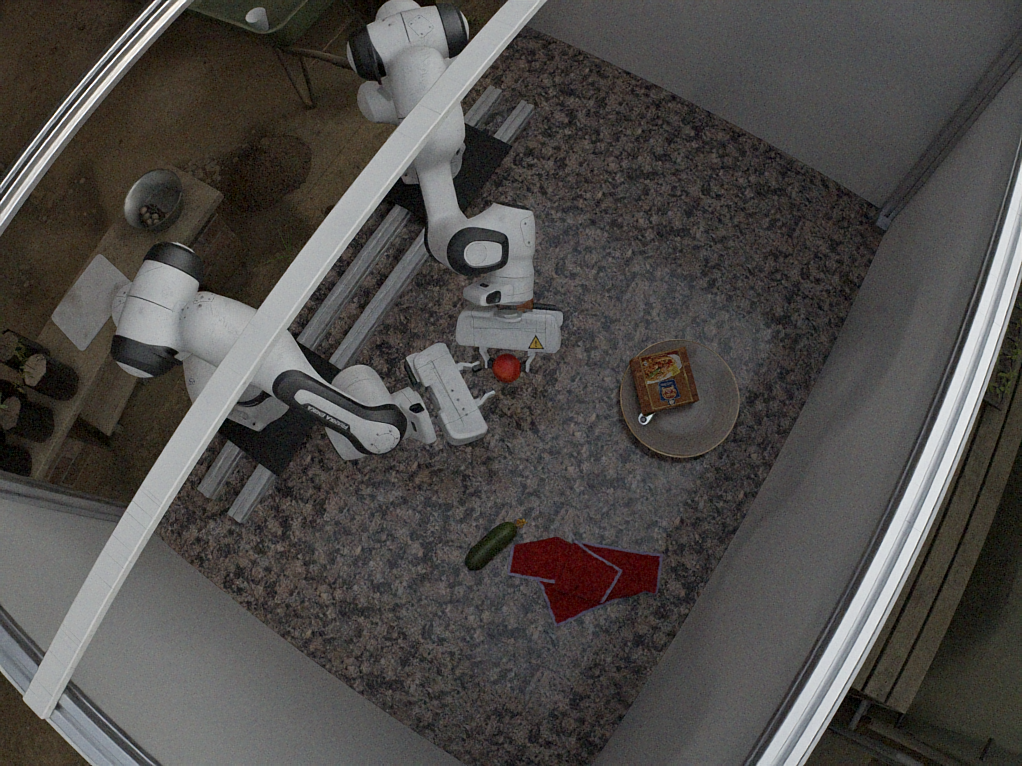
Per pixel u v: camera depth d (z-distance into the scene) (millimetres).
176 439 724
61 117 875
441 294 1813
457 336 1418
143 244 2379
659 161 1883
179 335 1039
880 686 1560
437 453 1710
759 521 1463
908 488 688
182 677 1037
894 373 1088
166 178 2395
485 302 1325
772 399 1703
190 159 2999
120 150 3048
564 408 1723
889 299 1379
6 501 1137
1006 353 1708
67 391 2191
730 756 806
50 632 848
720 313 1765
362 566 1649
